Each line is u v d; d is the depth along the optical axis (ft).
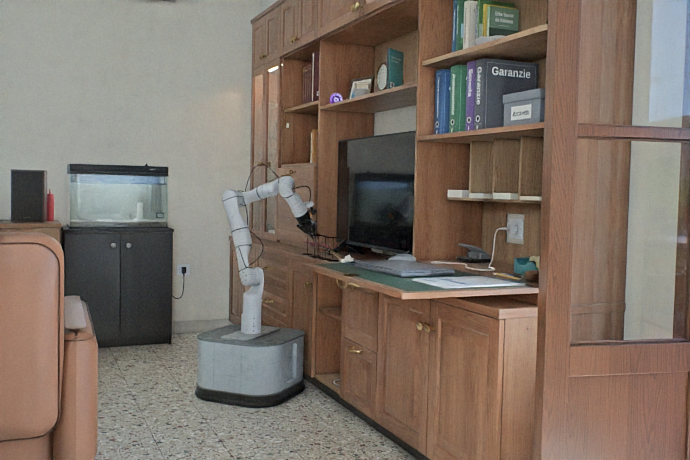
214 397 11.577
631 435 6.779
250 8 17.183
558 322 6.502
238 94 17.176
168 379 12.896
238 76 17.154
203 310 17.113
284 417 10.911
